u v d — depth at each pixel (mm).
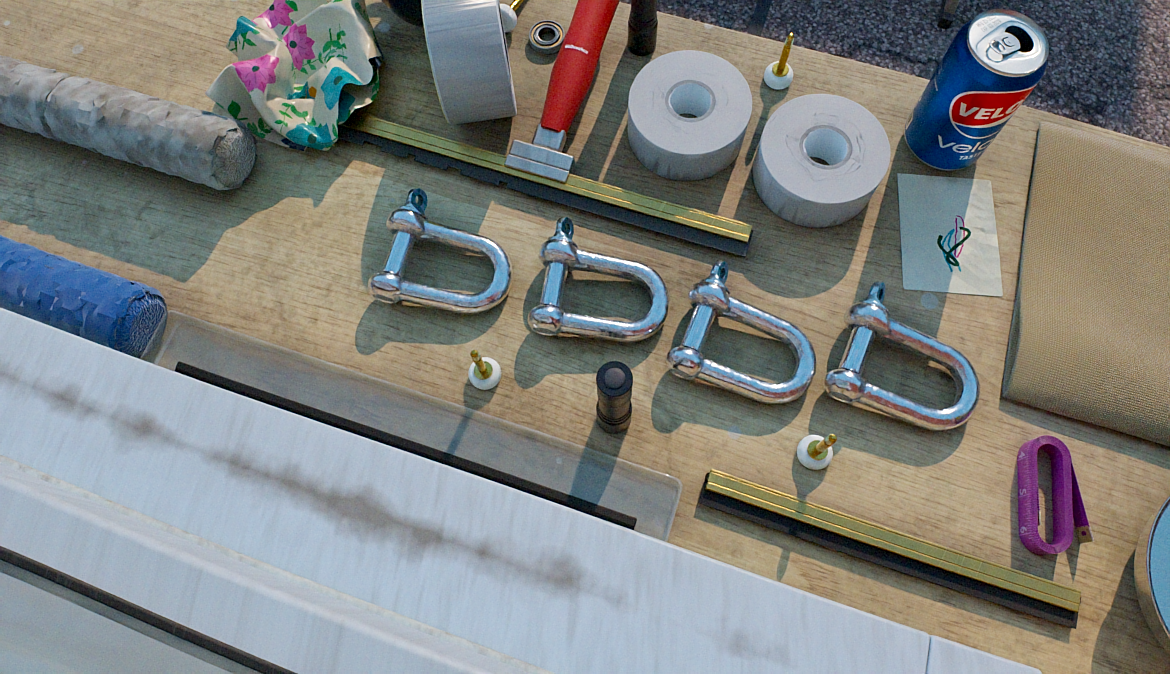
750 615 337
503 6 650
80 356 390
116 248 605
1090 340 538
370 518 354
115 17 689
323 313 581
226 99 594
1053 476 521
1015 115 627
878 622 338
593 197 596
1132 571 500
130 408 377
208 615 287
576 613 336
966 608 496
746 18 1667
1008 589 490
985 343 559
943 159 589
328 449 369
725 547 513
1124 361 531
